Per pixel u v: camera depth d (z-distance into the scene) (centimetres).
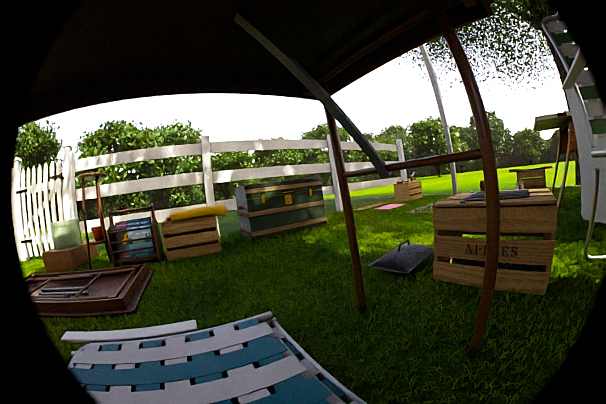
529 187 169.9
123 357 21.9
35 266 60.4
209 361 28.5
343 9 29.3
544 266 35.7
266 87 54.0
